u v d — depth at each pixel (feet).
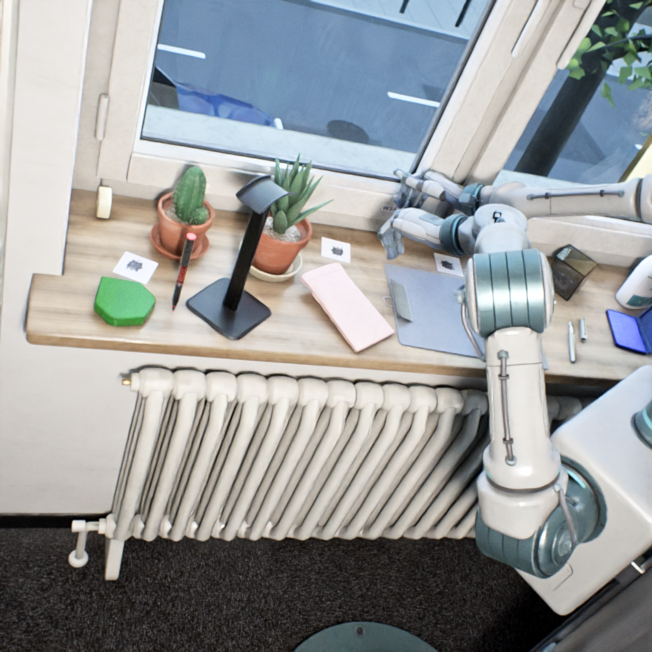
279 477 5.329
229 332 4.327
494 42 4.507
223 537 5.844
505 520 2.871
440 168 5.111
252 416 4.798
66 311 4.089
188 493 5.256
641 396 3.443
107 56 4.229
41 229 4.026
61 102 3.533
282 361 4.430
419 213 4.134
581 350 5.283
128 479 5.070
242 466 5.467
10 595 5.653
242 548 6.499
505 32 4.471
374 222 5.449
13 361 4.697
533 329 2.728
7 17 1.471
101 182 4.821
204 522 5.596
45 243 4.096
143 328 4.176
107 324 4.116
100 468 5.665
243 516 5.599
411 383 5.583
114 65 4.198
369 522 6.318
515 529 2.861
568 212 4.279
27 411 5.057
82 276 4.300
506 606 6.918
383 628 6.225
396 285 5.068
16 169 3.743
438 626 6.569
